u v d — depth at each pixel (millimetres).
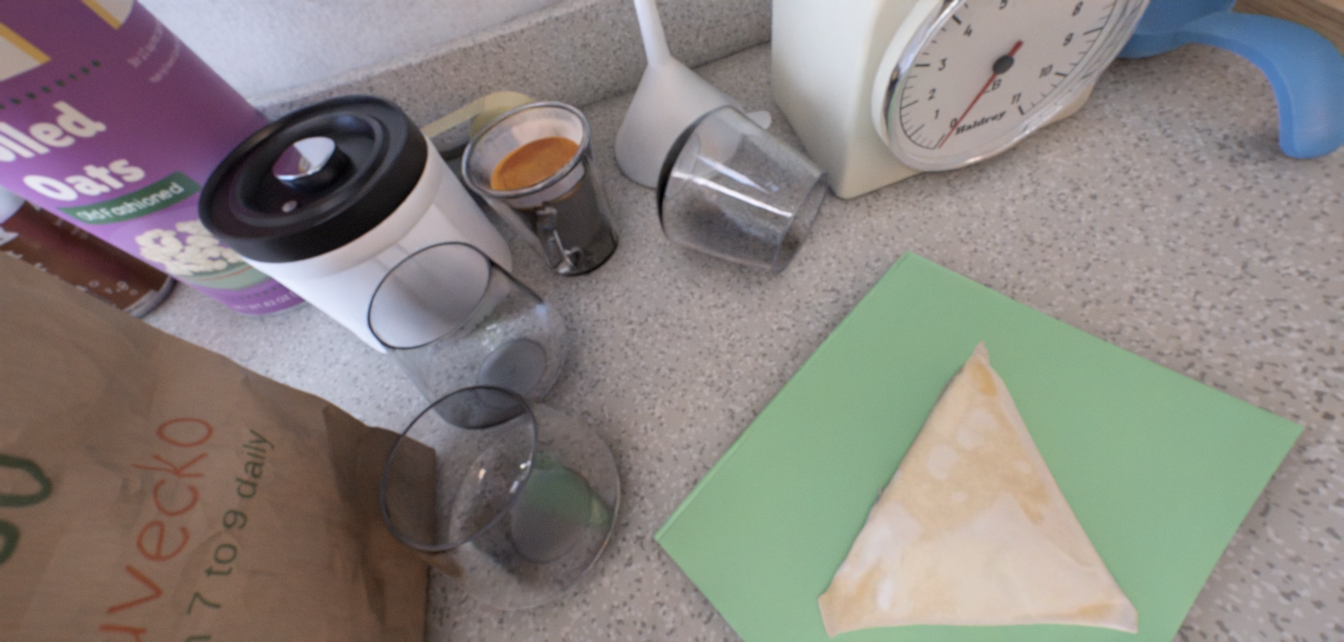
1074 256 331
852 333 323
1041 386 285
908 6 287
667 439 323
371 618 253
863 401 300
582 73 501
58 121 324
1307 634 231
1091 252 330
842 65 322
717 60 520
